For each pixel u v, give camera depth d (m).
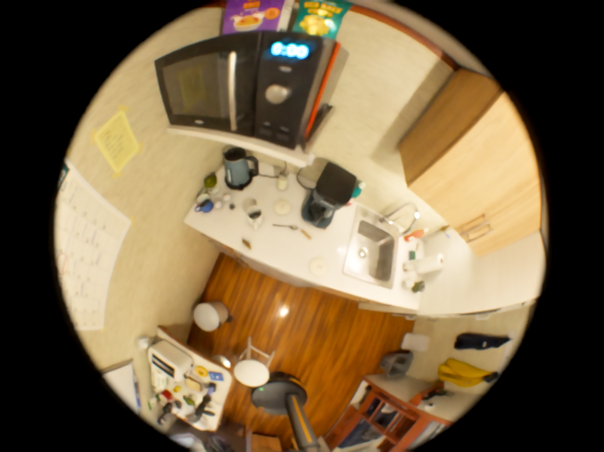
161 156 0.380
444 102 0.210
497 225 0.251
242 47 0.109
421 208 0.792
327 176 0.657
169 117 0.271
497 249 0.320
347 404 1.040
